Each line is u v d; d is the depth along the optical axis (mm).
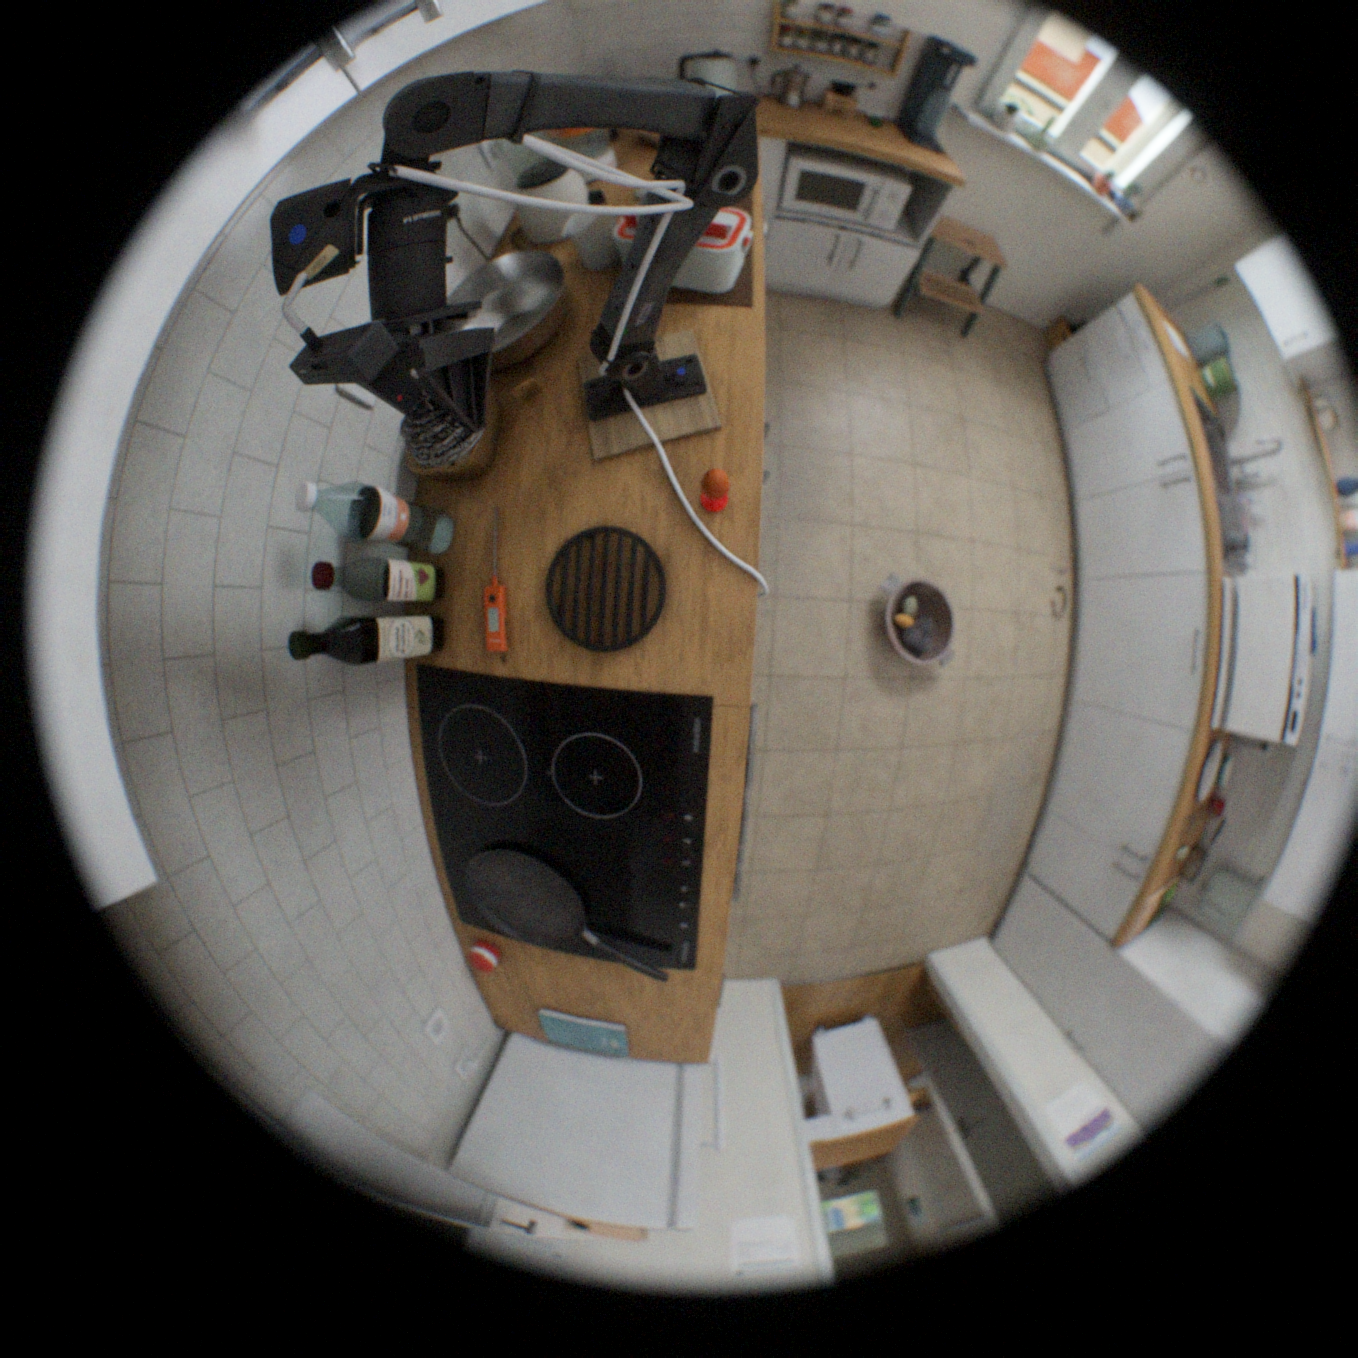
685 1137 318
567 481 560
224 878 118
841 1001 1460
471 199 409
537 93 74
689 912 555
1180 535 743
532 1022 560
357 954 281
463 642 560
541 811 555
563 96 84
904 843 1460
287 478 280
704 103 123
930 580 1460
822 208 914
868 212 858
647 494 560
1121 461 1024
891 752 1460
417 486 560
